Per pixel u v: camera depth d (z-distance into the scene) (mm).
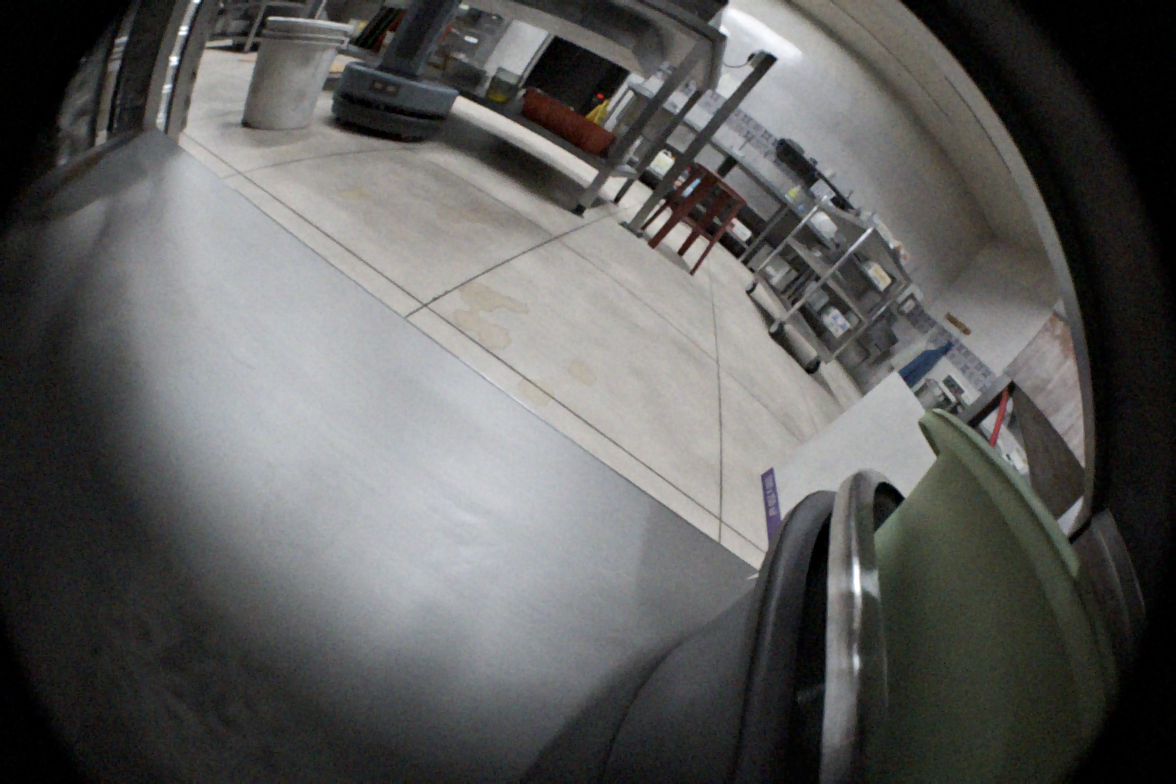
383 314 327
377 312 324
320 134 718
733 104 1082
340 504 210
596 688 224
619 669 242
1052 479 372
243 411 197
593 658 238
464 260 670
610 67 4693
